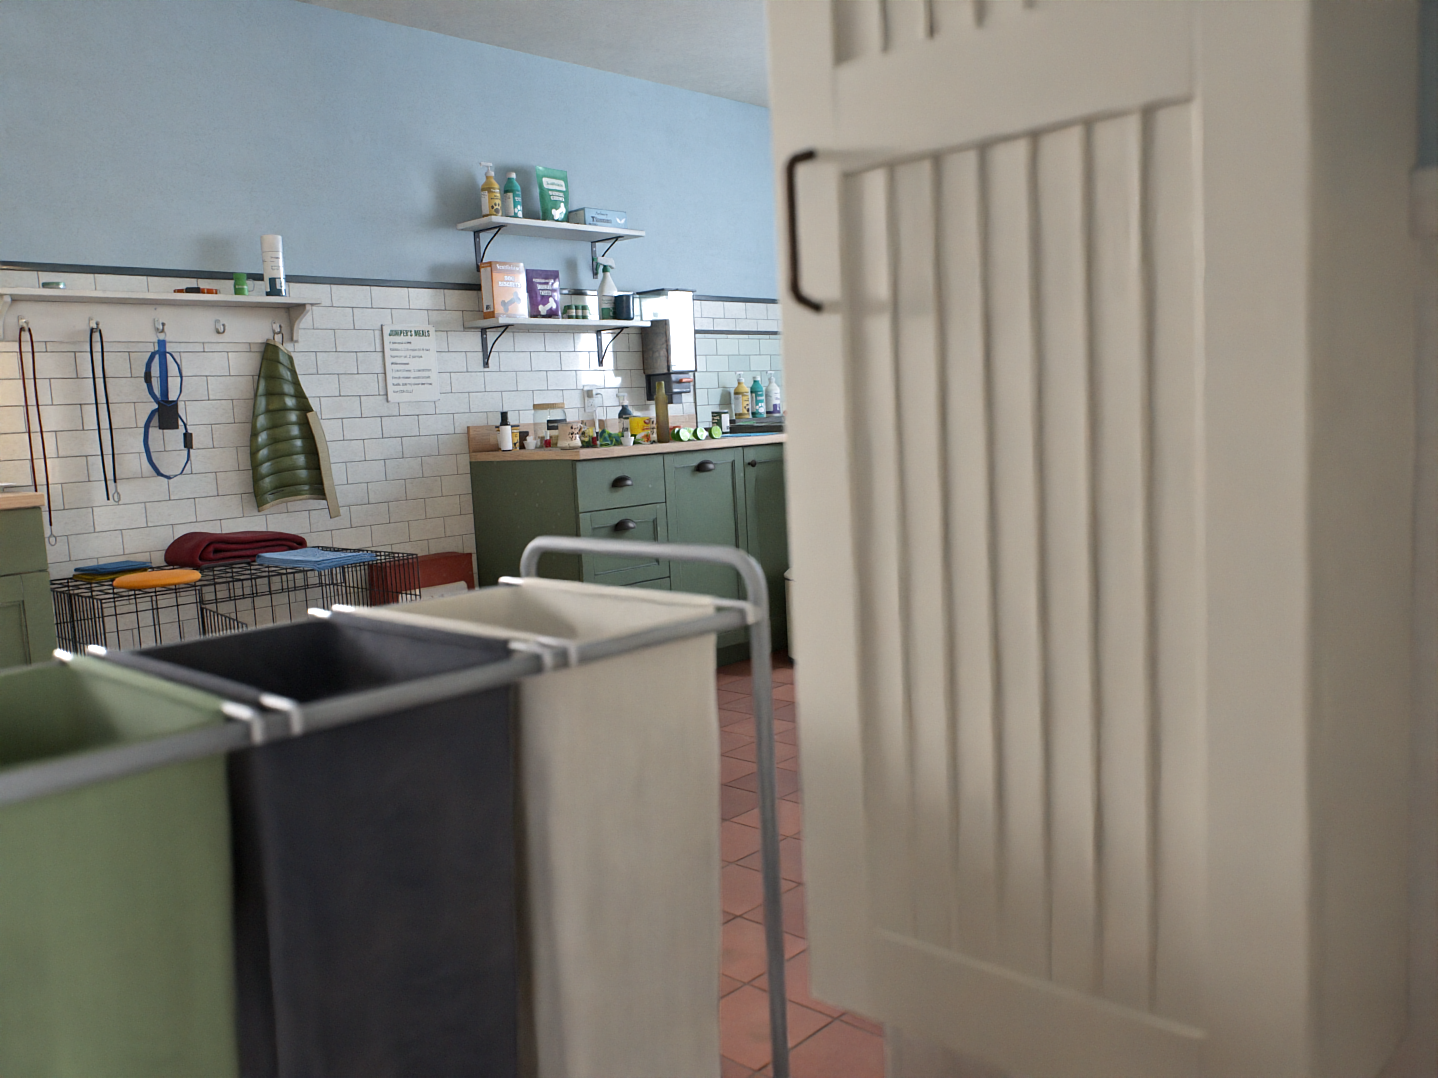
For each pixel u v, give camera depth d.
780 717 3.953
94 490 3.528
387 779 0.975
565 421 4.557
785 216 0.900
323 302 4.037
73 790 0.799
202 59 3.711
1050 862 0.852
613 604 1.376
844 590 0.944
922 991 0.937
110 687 1.058
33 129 3.374
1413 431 0.865
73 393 3.476
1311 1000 0.740
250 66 3.823
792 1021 1.996
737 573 4.705
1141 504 0.773
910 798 0.931
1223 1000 0.770
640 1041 1.213
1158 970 0.805
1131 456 0.777
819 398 0.939
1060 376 0.804
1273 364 0.705
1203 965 0.777
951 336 0.858
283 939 0.955
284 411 3.880
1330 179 0.705
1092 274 0.780
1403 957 0.901
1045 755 0.845
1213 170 0.715
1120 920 0.820
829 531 0.947
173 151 3.657
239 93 3.800
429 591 4.204
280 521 3.955
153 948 0.844
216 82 3.746
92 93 3.483
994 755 0.871
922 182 0.860
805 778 0.995
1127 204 0.759
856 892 0.971
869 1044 1.913
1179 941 0.793
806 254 0.931
